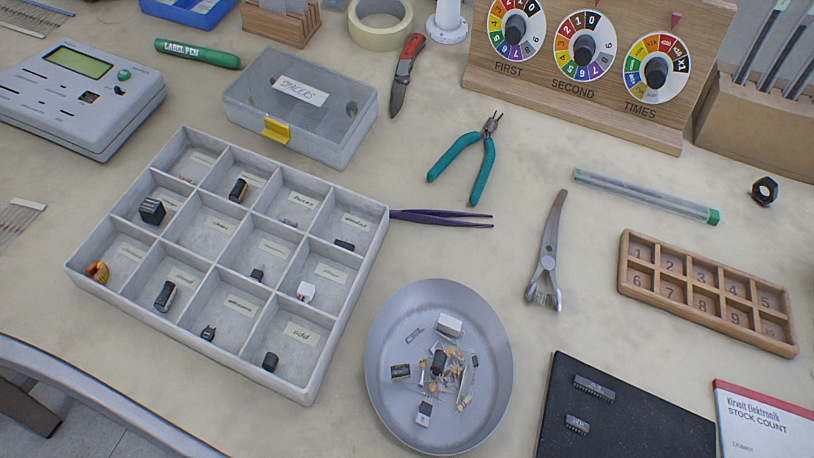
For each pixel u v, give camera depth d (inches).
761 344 17.22
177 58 25.28
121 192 19.95
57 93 21.16
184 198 19.80
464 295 17.14
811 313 18.41
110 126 20.34
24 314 16.62
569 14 22.01
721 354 17.21
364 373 16.12
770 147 22.11
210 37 26.48
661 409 15.50
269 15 25.76
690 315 17.71
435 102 24.39
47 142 21.35
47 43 25.43
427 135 22.97
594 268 19.08
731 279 18.93
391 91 24.19
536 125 23.79
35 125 20.68
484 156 22.36
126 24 26.87
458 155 22.31
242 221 18.28
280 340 16.50
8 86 21.17
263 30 26.46
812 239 20.56
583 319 17.75
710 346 17.38
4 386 39.78
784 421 15.69
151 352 16.11
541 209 20.69
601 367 16.71
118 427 45.64
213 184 20.01
